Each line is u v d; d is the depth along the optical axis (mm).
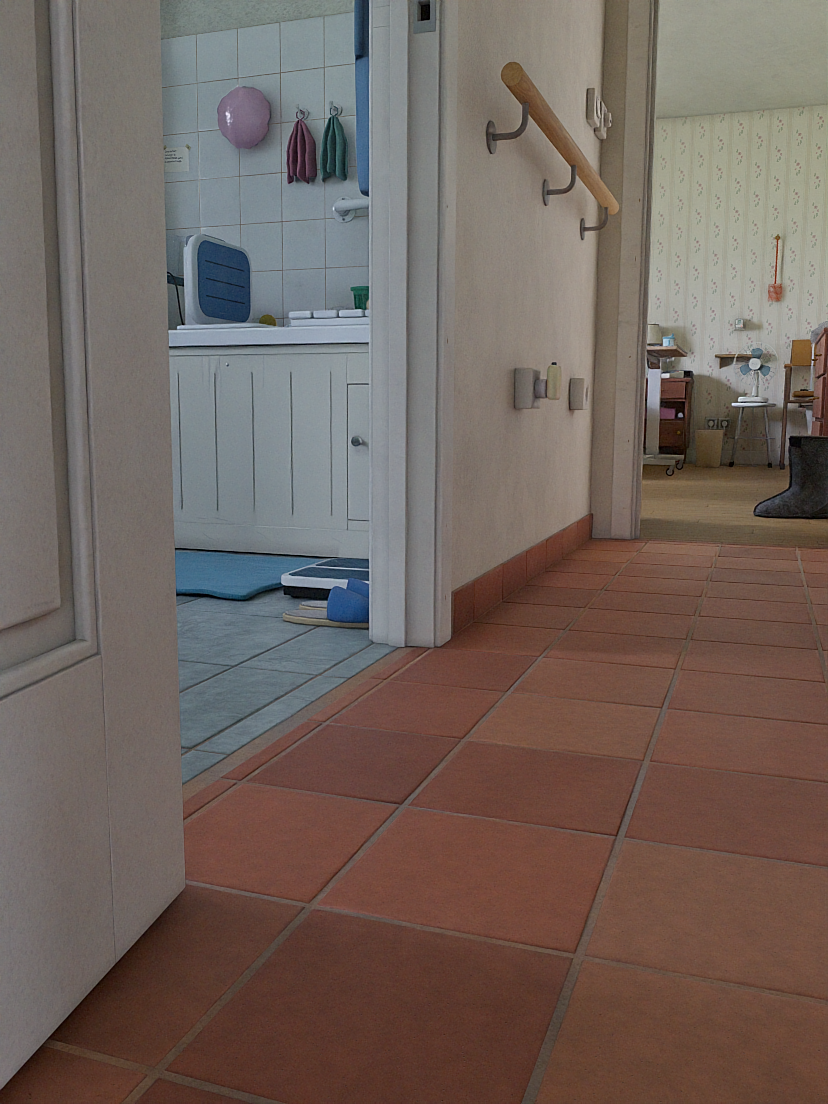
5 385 516
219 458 2581
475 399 1721
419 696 1298
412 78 1450
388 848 845
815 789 982
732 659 1501
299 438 2494
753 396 6886
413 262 1488
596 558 2537
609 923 722
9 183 513
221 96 3169
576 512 2728
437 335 1499
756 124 6922
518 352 1997
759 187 6972
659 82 6335
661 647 1577
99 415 605
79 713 594
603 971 659
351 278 3104
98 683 616
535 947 692
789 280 6989
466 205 1609
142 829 681
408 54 1440
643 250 2794
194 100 3203
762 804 944
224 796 961
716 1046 581
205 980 646
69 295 576
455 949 686
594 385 2894
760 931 711
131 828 665
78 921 601
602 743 1117
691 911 740
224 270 2858
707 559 2530
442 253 1480
